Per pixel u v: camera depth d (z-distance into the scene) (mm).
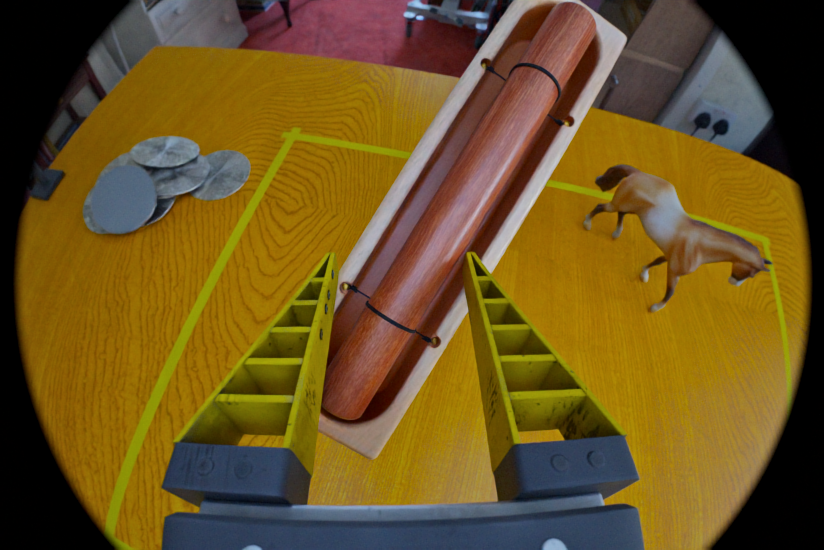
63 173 499
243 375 110
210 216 475
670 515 331
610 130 594
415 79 628
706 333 428
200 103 583
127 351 385
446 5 2207
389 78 626
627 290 451
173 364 382
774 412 380
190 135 546
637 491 343
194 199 487
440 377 392
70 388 359
